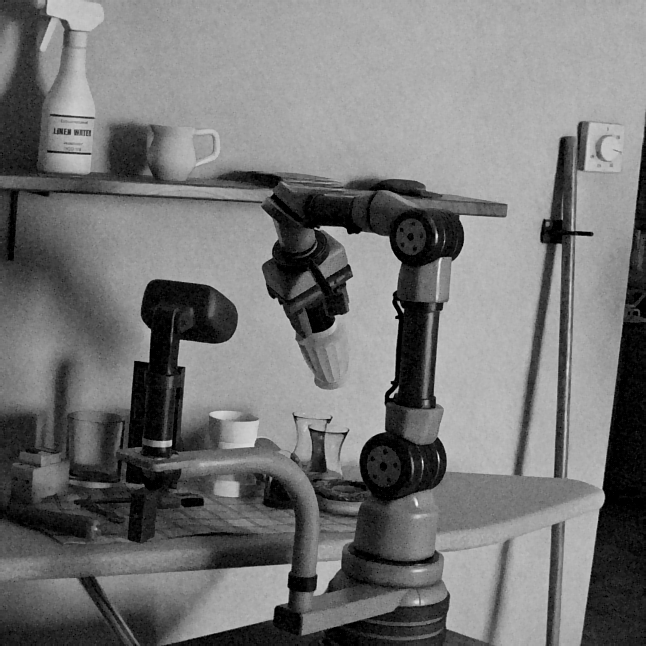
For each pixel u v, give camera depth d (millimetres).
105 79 2210
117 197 2249
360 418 2518
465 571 2676
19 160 2166
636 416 5998
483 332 2613
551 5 2579
